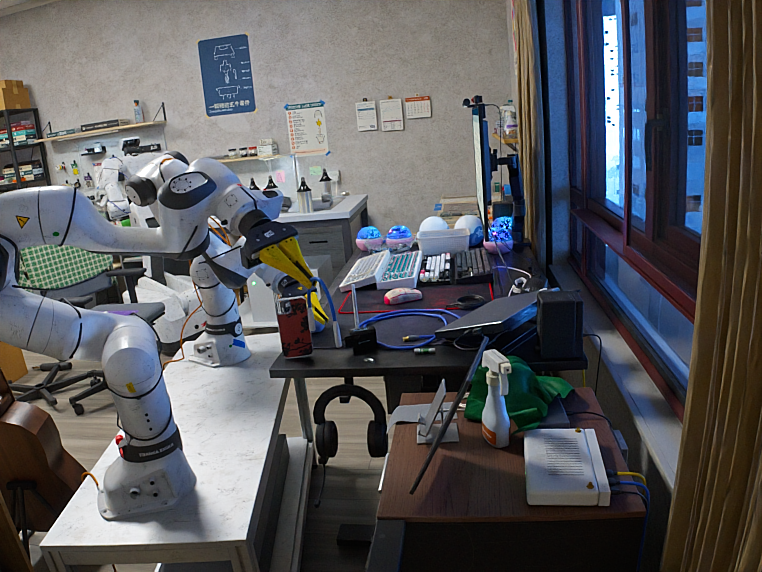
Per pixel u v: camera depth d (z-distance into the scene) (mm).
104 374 1034
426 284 1976
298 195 3020
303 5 3935
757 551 533
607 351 1606
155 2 4056
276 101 4167
